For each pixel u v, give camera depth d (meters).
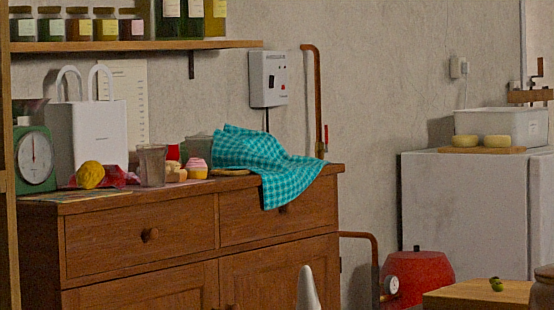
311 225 3.886
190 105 4.118
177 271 3.394
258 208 3.673
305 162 4.022
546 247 4.810
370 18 4.967
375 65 4.998
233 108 4.295
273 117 4.474
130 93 3.877
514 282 2.250
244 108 4.342
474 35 5.658
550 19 6.980
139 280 3.275
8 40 2.955
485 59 5.744
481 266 4.927
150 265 3.310
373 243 4.477
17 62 3.519
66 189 3.344
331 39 4.755
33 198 3.126
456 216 4.974
